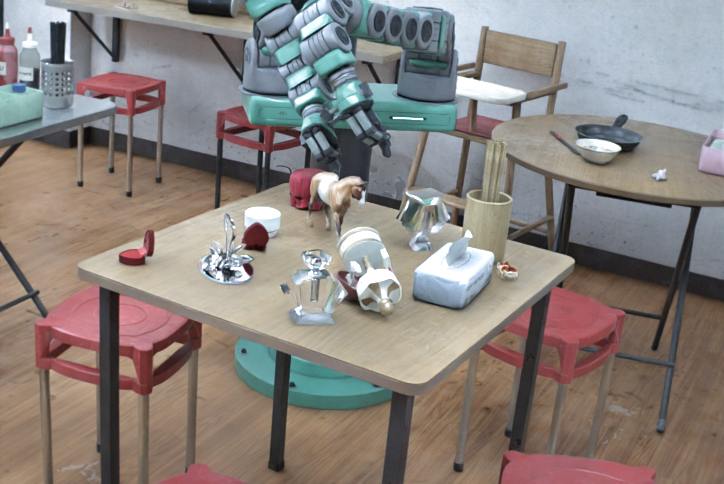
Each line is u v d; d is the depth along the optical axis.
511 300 1.976
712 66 3.885
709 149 2.954
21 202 4.424
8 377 3.027
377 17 2.390
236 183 4.925
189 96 4.993
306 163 4.368
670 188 2.793
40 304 3.322
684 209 4.082
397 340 1.772
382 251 1.889
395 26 2.461
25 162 4.944
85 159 5.069
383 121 2.887
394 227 2.296
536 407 3.164
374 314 1.862
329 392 3.040
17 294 3.565
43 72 2.955
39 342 2.325
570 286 4.103
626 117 3.317
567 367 2.503
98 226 4.242
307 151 4.350
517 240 4.431
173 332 2.348
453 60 2.906
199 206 4.579
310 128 2.270
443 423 3.027
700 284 4.125
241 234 2.171
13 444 2.701
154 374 2.327
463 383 3.268
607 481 1.932
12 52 3.122
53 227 4.185
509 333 3.645
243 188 4.865
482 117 4.142
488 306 1.940
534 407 3.162
